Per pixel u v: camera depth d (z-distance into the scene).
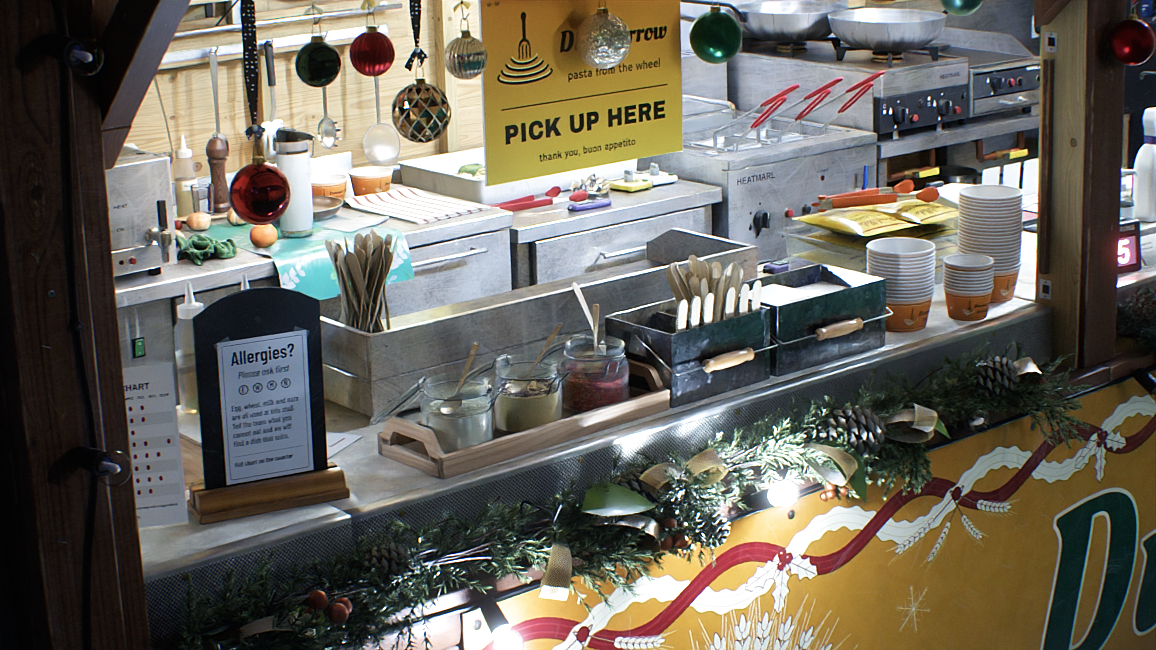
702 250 3.491
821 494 2.993
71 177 2.111
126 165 4.221
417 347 2.973
